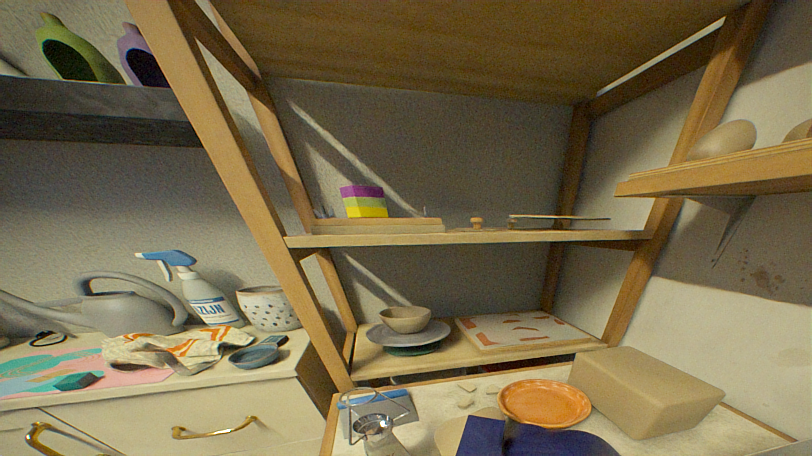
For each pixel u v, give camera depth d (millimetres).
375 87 544
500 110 615
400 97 562
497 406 501
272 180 599
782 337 422
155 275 662
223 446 615
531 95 576
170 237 621
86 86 361
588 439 321
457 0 328
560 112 644
